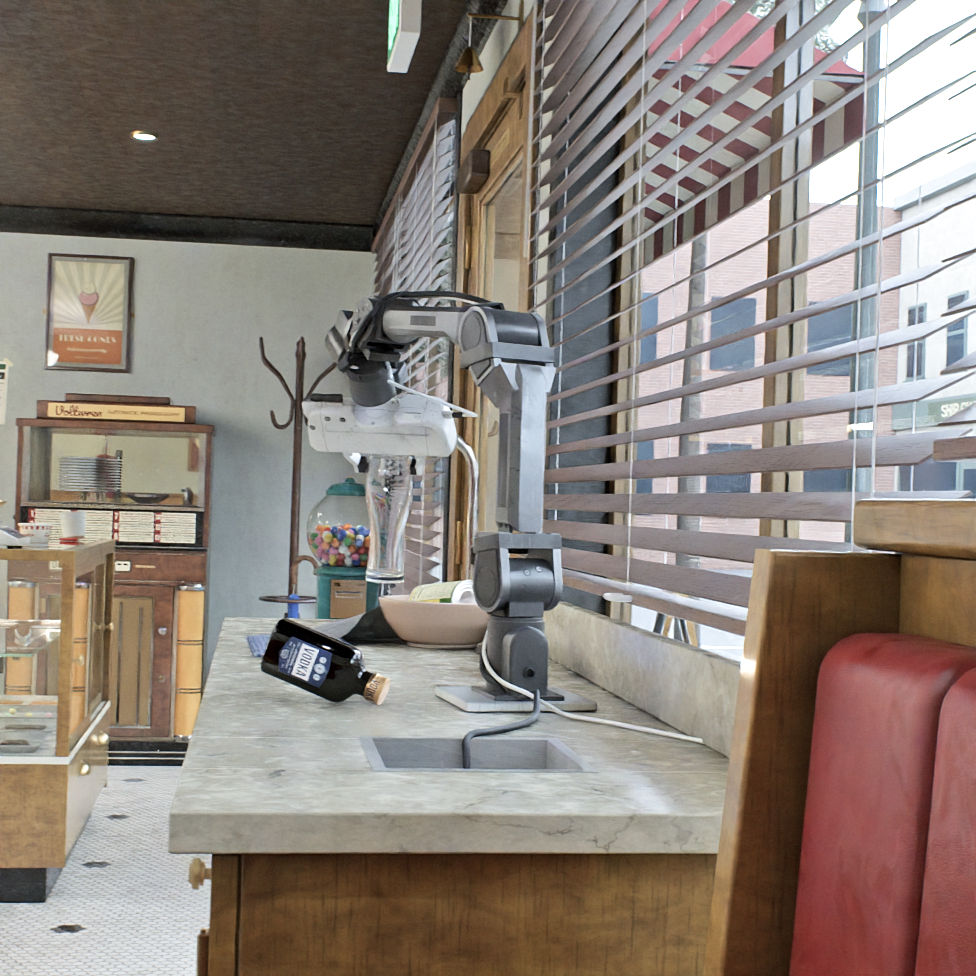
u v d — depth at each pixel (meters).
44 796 4.275
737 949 0.989
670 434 1.830
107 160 5.896
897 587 1.005
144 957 3.818
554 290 2.840
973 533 0.869
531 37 3.110
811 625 0.997
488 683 1.754
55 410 6.619
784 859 0.994
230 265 7.155
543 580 1.753
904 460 1.165
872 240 1.245
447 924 1.147
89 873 4.641
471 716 1.649
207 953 1.127
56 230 7.021
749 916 0.990
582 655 2.061
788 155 1.953
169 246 7.117
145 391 7.099
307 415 2.143
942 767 0.791
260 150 5.643
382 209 6.634
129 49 4.410
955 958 0.756
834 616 0.999
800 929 0.959
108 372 7.076
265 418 7.174
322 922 1.134
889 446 1.246
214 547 7.138
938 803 0.791
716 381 1.719
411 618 2.380
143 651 6.502
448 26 4.104
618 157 2.144
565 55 2.617
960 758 0.772
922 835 0.821
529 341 1.796
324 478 7.210
